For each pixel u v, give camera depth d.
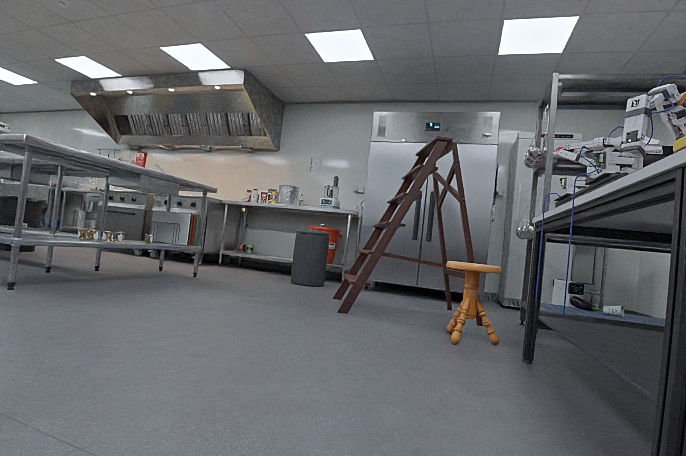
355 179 5.110
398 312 2.896
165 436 0.830
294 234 5.334
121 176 2.914
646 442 1.035
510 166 4.403
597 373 1.720
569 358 1.964
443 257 3.282
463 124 3.884
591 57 3.396
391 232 2.680
